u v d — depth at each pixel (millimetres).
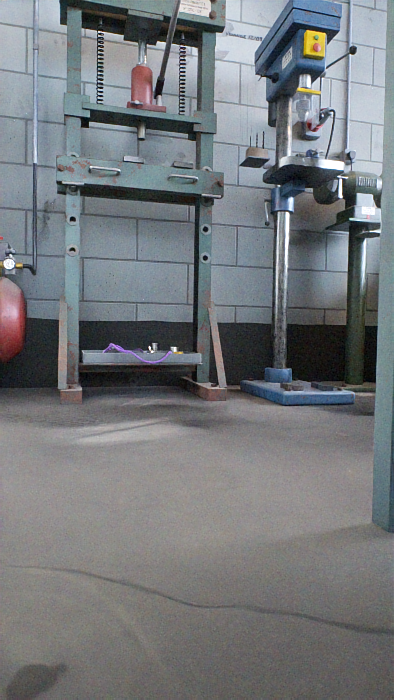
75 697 342
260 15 2390
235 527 647
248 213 2412
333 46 2495
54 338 2199
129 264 2272
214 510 708
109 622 431
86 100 1875
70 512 691
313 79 1946
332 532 636
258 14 2387
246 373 2441
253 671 372
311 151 1812
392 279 633
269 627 428
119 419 1430
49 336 2193
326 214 2521
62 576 511
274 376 2093
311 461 992
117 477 861
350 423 1429
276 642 407
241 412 1595
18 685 351
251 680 362
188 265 2345
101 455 1011
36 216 2125
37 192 2157
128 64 2237
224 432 1268
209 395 1839
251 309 2435
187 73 2308
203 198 2015
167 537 612
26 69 2127
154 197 2055
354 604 467
